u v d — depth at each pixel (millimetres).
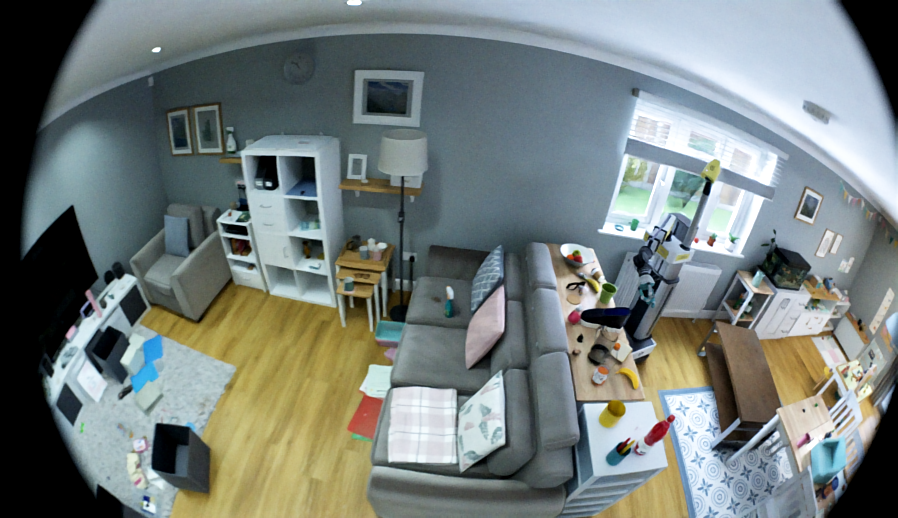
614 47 1647
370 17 1669
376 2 1061
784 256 2554
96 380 1373
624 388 1619
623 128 2383
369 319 2761
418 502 1223
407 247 3098
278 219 2549
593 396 1575
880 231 2172
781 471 1512
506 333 1983
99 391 1359
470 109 2417
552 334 1816
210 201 2948
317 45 2151
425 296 2632
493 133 2506
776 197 2475
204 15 659
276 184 2525
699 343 3012
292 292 3042
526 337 1975
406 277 3280
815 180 2265
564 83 2250
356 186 2593
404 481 1285
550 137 2487
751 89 1015
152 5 321
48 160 902
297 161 2585
